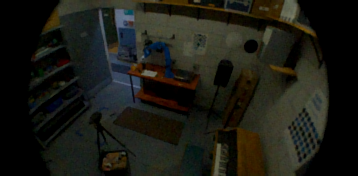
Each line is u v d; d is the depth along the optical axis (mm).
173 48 2838
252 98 2442
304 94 1071
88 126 2653
